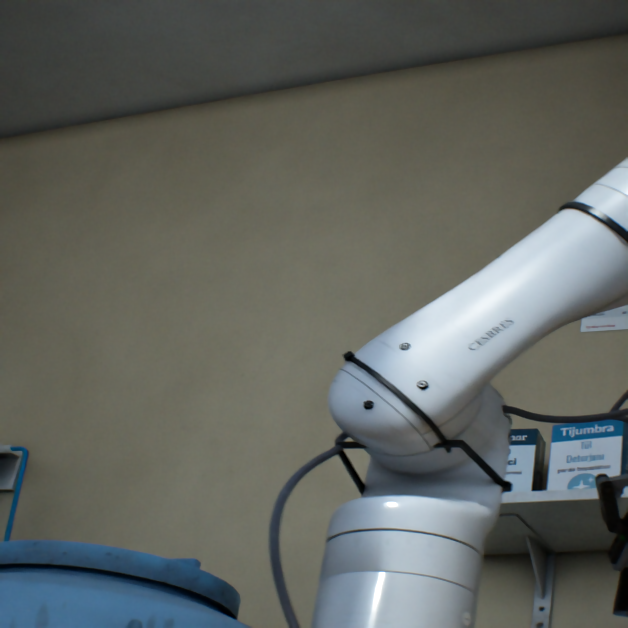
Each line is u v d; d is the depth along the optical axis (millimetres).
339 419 906
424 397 887
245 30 2680
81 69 2849
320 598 857
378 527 856
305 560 2176
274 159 2725
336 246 2531
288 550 2199
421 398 887
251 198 2687
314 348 2415
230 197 2711
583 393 2156
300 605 2132
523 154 2485
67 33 2747
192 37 2717
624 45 2543
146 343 2574
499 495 918
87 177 2914
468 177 2504
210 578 1798
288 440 2323
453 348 898
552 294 901
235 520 2271
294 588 2154
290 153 2718
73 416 2540
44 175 2973
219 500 2306
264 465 2312
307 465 871
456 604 839
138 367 2548
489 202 2451
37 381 2627
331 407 915
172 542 2294
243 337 2492
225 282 2586
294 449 2308
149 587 1751
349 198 2587
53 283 2766
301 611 2125
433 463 919
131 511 2364
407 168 2575
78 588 1625
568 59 2577
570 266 905
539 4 2516
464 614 841
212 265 2624
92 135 2989
